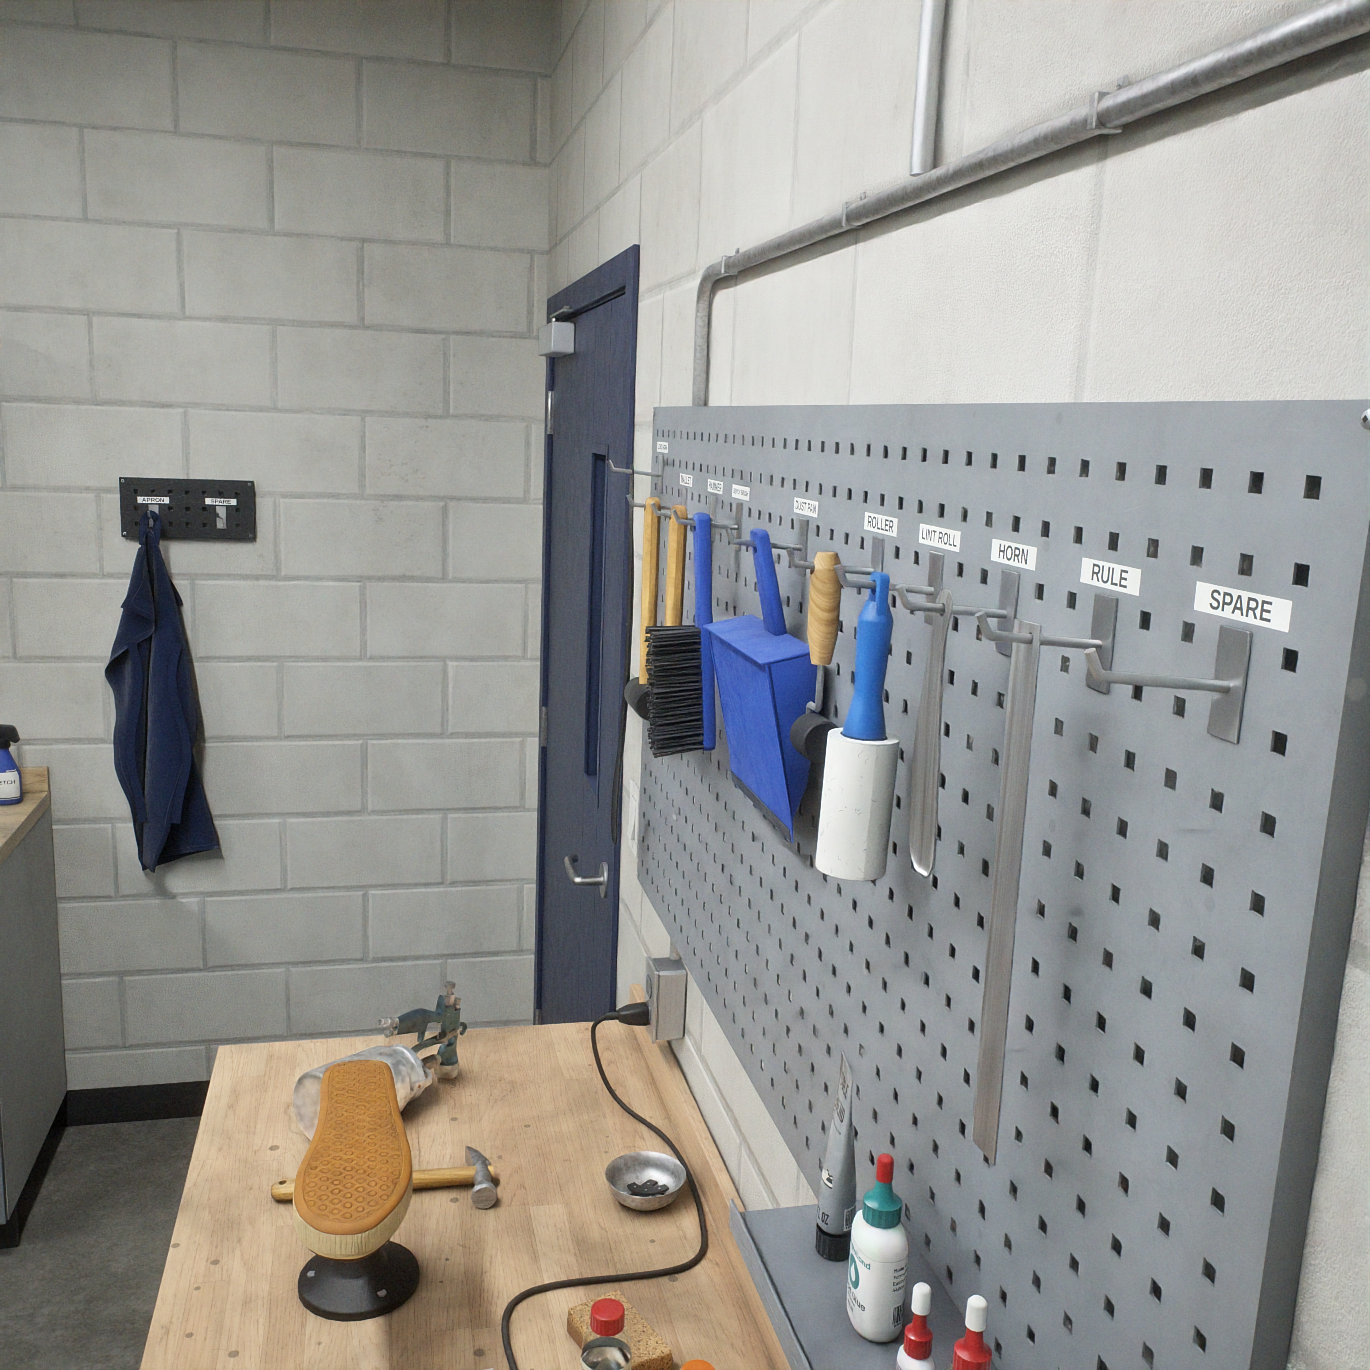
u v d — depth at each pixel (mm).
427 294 3160
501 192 3152
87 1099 3359
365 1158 1245
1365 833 564
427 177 3108
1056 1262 782
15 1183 2863
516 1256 1489
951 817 921
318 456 3177
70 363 3015
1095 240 772
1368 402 533
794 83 1321
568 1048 1985
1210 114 665
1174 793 663
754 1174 1484
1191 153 681
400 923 3457
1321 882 563
